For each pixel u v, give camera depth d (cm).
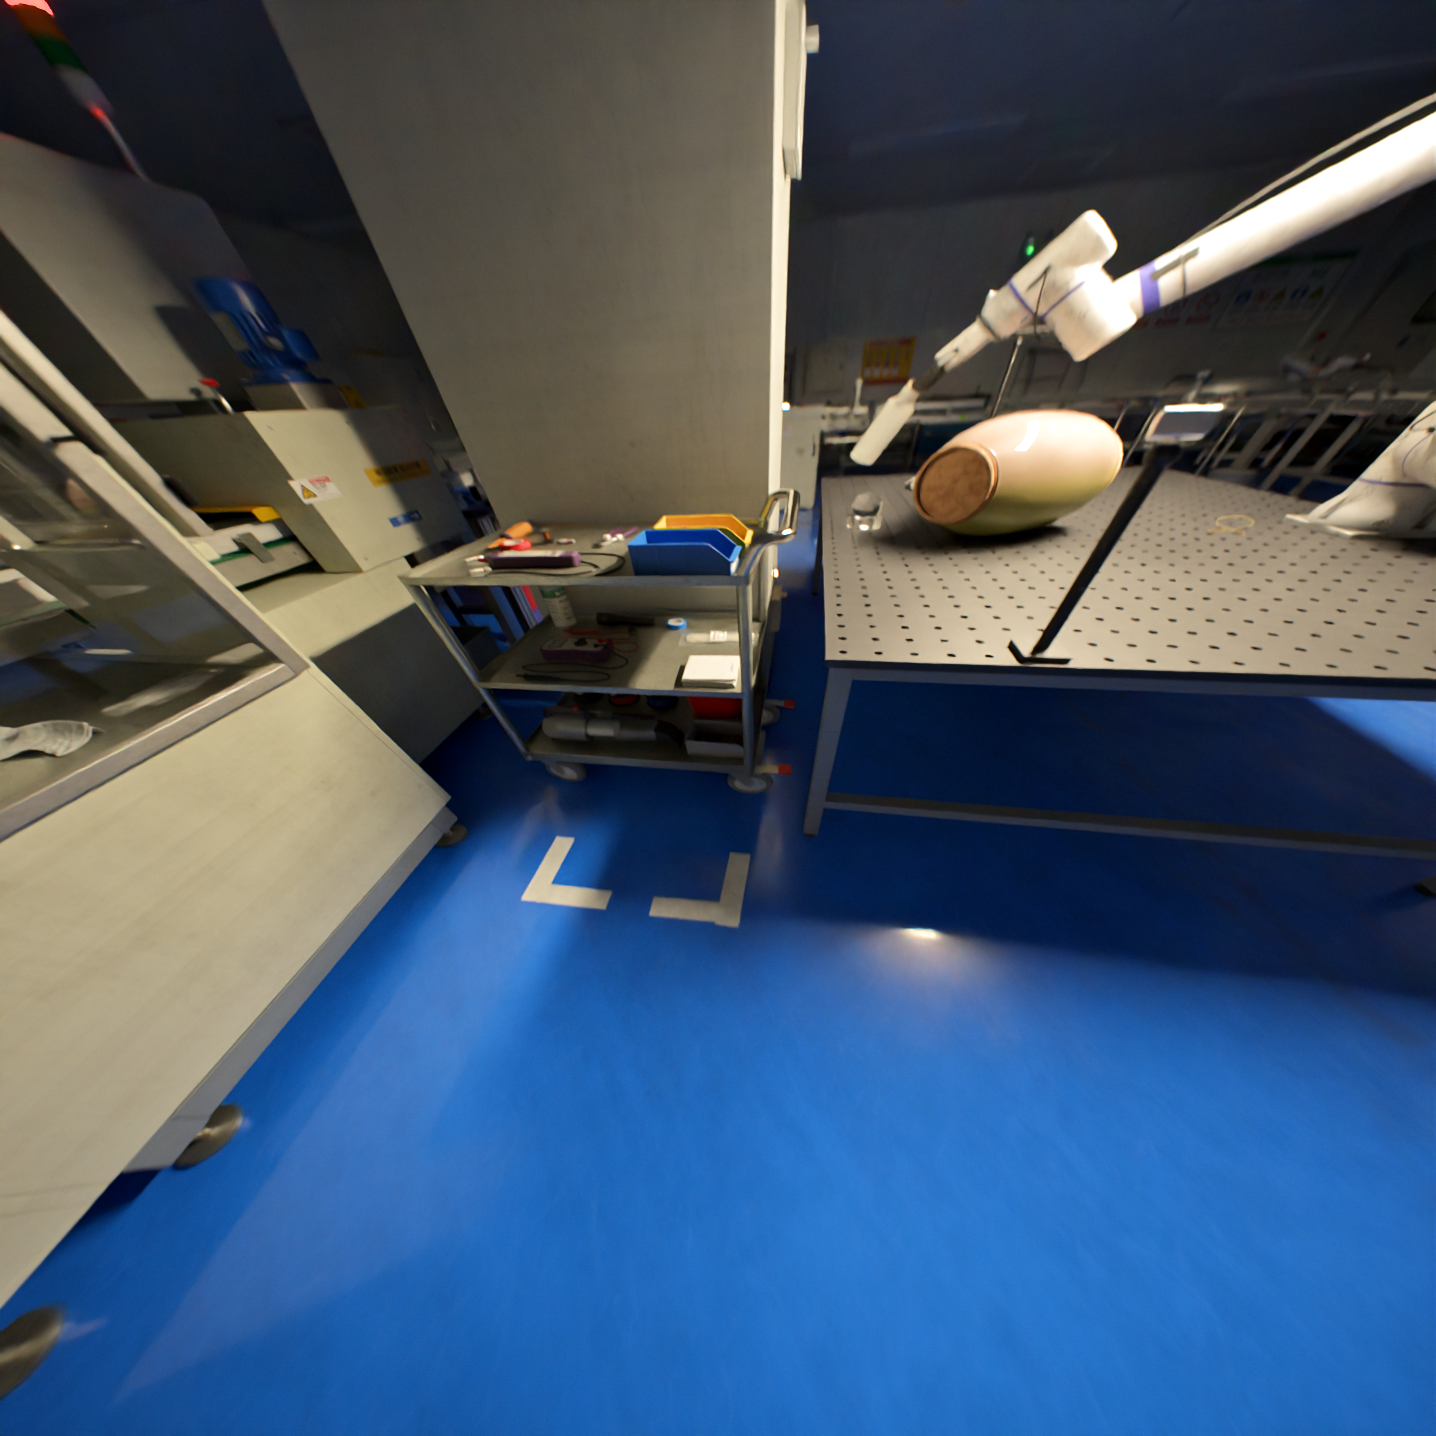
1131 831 91.6
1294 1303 54.4
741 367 85.8
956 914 96.5
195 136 284.9
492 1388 52.7
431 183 72.9
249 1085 78.2
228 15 203.1
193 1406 52.8
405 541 124.3
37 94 241.9
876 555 107.3
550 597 121.3
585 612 133.7
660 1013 84.0
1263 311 498.2
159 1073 63.1
